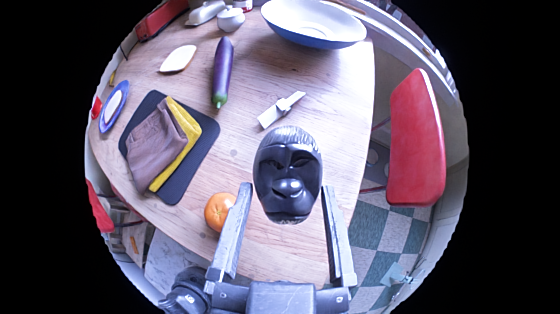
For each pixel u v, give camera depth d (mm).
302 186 158
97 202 289
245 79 359
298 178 161
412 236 940
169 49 402
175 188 281
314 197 166
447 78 346
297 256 262
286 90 353
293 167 159
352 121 338
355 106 350
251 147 314
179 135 290
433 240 756
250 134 321
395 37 385
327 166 309
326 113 340
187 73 365
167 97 328
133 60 406
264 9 335
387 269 870
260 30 421
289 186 153
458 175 683
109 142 305
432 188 219
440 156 215
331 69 379
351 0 379
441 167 206
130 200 269
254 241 267
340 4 411
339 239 114
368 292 816
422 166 268
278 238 270
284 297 57
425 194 235
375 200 1028
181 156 288
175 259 364
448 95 413
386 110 848
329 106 346
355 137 328
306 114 337
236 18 367
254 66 371
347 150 319
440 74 376
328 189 162
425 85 277
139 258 627
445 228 646
